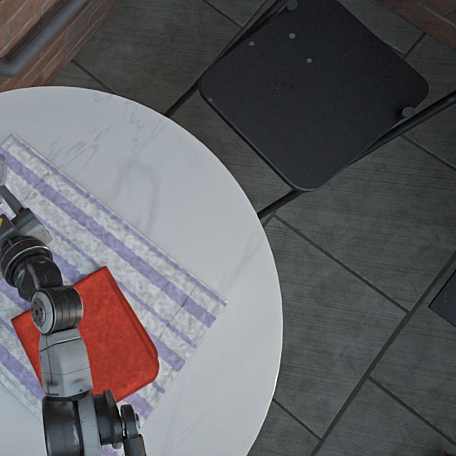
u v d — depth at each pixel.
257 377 0.687
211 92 1.055
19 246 0.462
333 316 1.414
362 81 1.063
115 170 0.743
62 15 1.117
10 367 0.679
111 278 0.699
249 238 0.725
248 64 1.069
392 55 1.075
